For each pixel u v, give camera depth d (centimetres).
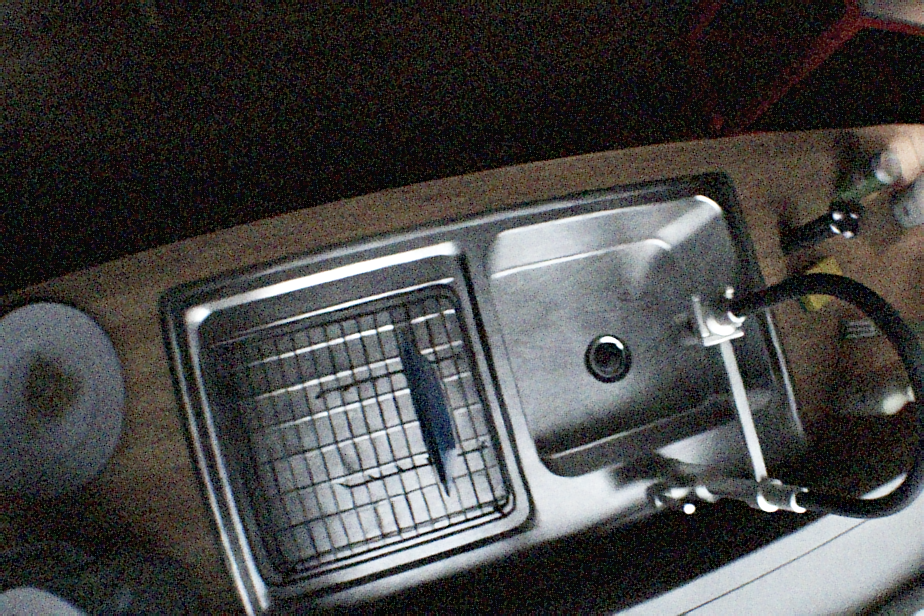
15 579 53.6
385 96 166.7
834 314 97.8
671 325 67.7
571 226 87.2
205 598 62.4
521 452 77.9
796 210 97.9
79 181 133.3
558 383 99.3
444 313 77.2
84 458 58.1
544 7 187.9
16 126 126.6
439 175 169.7
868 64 219.3
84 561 52.5
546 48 186.1
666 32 202.7
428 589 71.6
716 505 86.4
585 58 190.3
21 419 56.2
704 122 202.4
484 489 76.4
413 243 76.4
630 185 87.7
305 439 69.7
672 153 91.2
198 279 66.7
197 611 61.8
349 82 163.4
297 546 65.9
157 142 142.4
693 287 106.5
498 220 80.6
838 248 100.0
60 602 37.9
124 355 62.5
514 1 184.5
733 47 212.0
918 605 65.7
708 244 98.6
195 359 65.6
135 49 141.3
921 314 105.2
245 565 64.6
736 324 60.1
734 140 95.5
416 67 170.9
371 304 67.1
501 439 77.9
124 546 59.7
